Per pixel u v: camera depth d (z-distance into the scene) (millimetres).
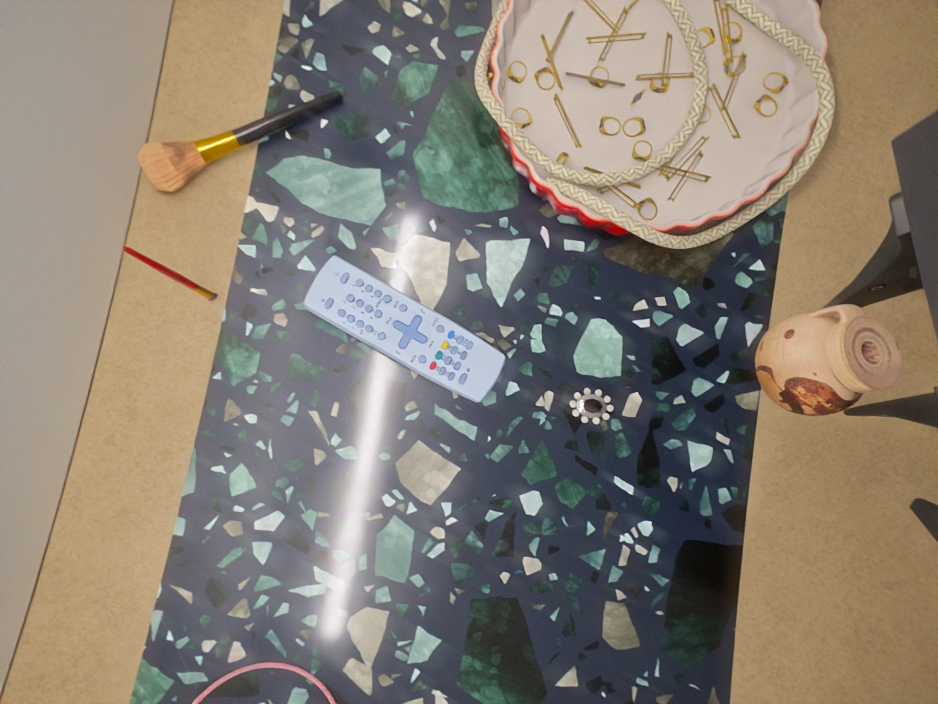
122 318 610
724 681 578
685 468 597
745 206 624
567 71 628
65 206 530
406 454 596
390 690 574
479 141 629
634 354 608
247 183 625
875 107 637
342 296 589
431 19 641
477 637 580
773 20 613
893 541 594
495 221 621
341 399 601
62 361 558
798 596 588
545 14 633
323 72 635
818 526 595
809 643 584
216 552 586
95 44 540
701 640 581
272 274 613
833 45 643
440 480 594
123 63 578
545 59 629
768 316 613
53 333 541
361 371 604
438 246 617
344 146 627
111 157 578
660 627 582
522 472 595
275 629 579
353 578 584
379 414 600
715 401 604
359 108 631
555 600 583
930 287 264
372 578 584
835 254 622
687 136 606
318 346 606
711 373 606
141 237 618
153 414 600
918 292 618
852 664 583
